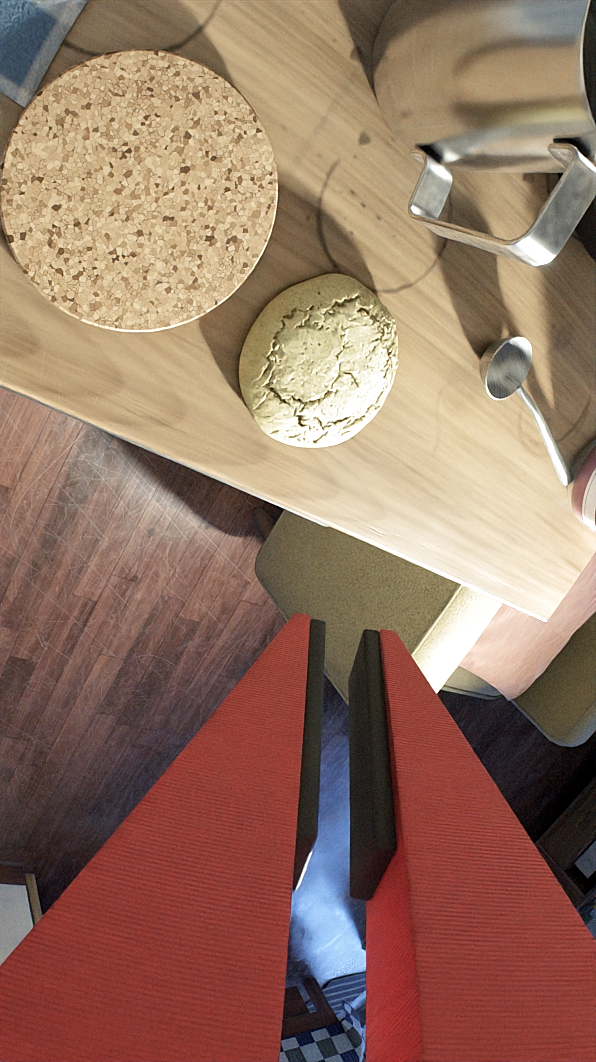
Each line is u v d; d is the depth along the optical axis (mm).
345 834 2231
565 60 133
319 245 234
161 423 244
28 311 201
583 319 314
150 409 239
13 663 1259
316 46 193
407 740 56
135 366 228
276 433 259
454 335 283
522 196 260
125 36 168
